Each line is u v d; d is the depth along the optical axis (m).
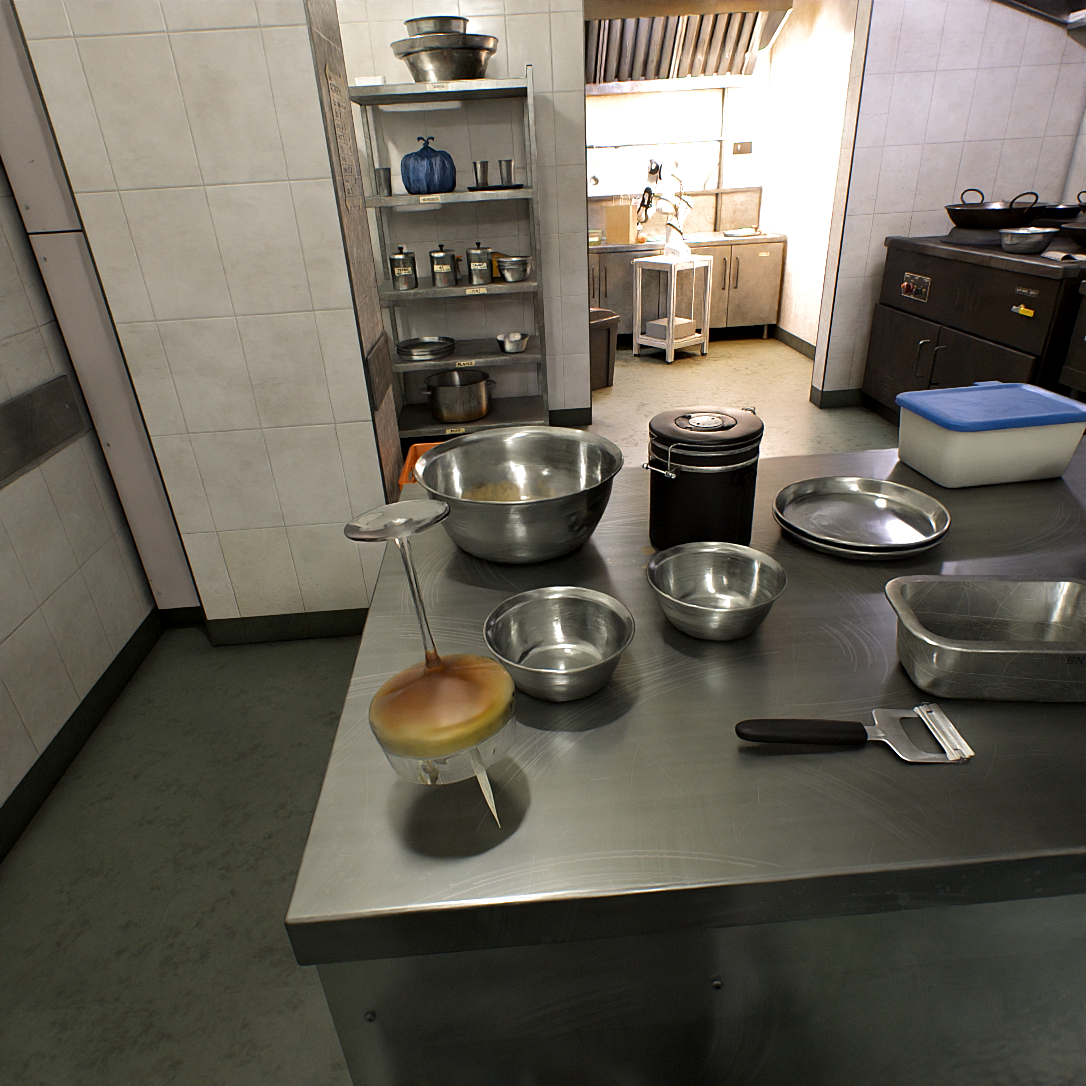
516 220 3.581
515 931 0.446
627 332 5.598
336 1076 1.185
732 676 0.609
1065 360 2.610
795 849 0.455
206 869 1.559
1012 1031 0.552
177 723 1.989
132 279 1.806
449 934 0.443
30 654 1.747
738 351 5.433
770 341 5.668
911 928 0.483
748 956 0.488
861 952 0.493
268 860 1.571
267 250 1.795
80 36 1.578
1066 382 2.598
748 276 5.463
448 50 2.862
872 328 3.812
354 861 0.464
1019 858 0.444
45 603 1.816
